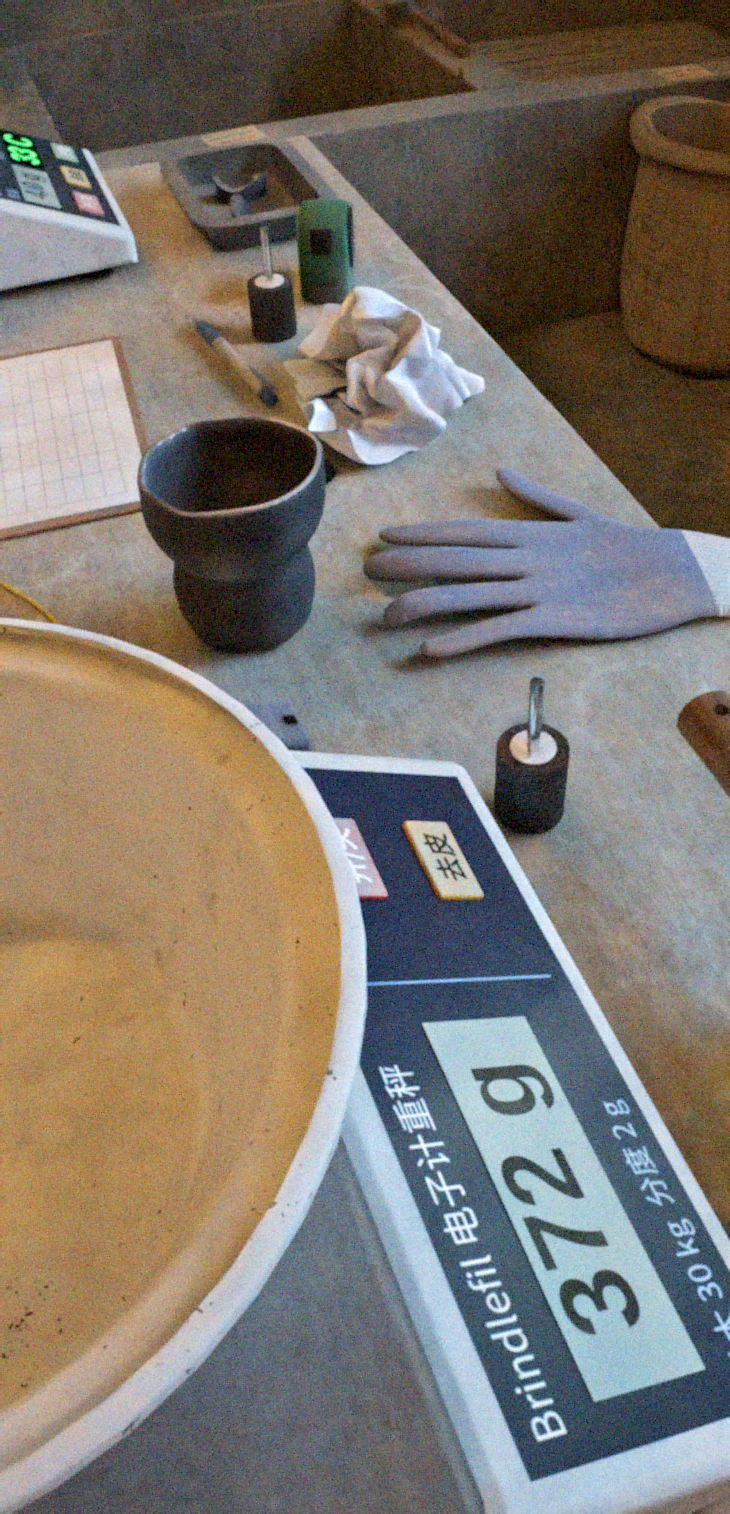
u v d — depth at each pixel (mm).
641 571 673
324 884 301
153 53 2628
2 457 779
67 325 906
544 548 686
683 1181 406
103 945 382
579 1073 425
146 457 603
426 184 2206
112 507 737
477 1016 426
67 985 373
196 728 340
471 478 753
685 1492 325
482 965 447
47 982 374
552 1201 377
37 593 689
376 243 985
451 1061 405
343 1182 333
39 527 726
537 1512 299
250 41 2681
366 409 784
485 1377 323
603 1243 372
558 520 722
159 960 370
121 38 2580
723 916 529
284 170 1054
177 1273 238
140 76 2653
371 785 501
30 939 385
